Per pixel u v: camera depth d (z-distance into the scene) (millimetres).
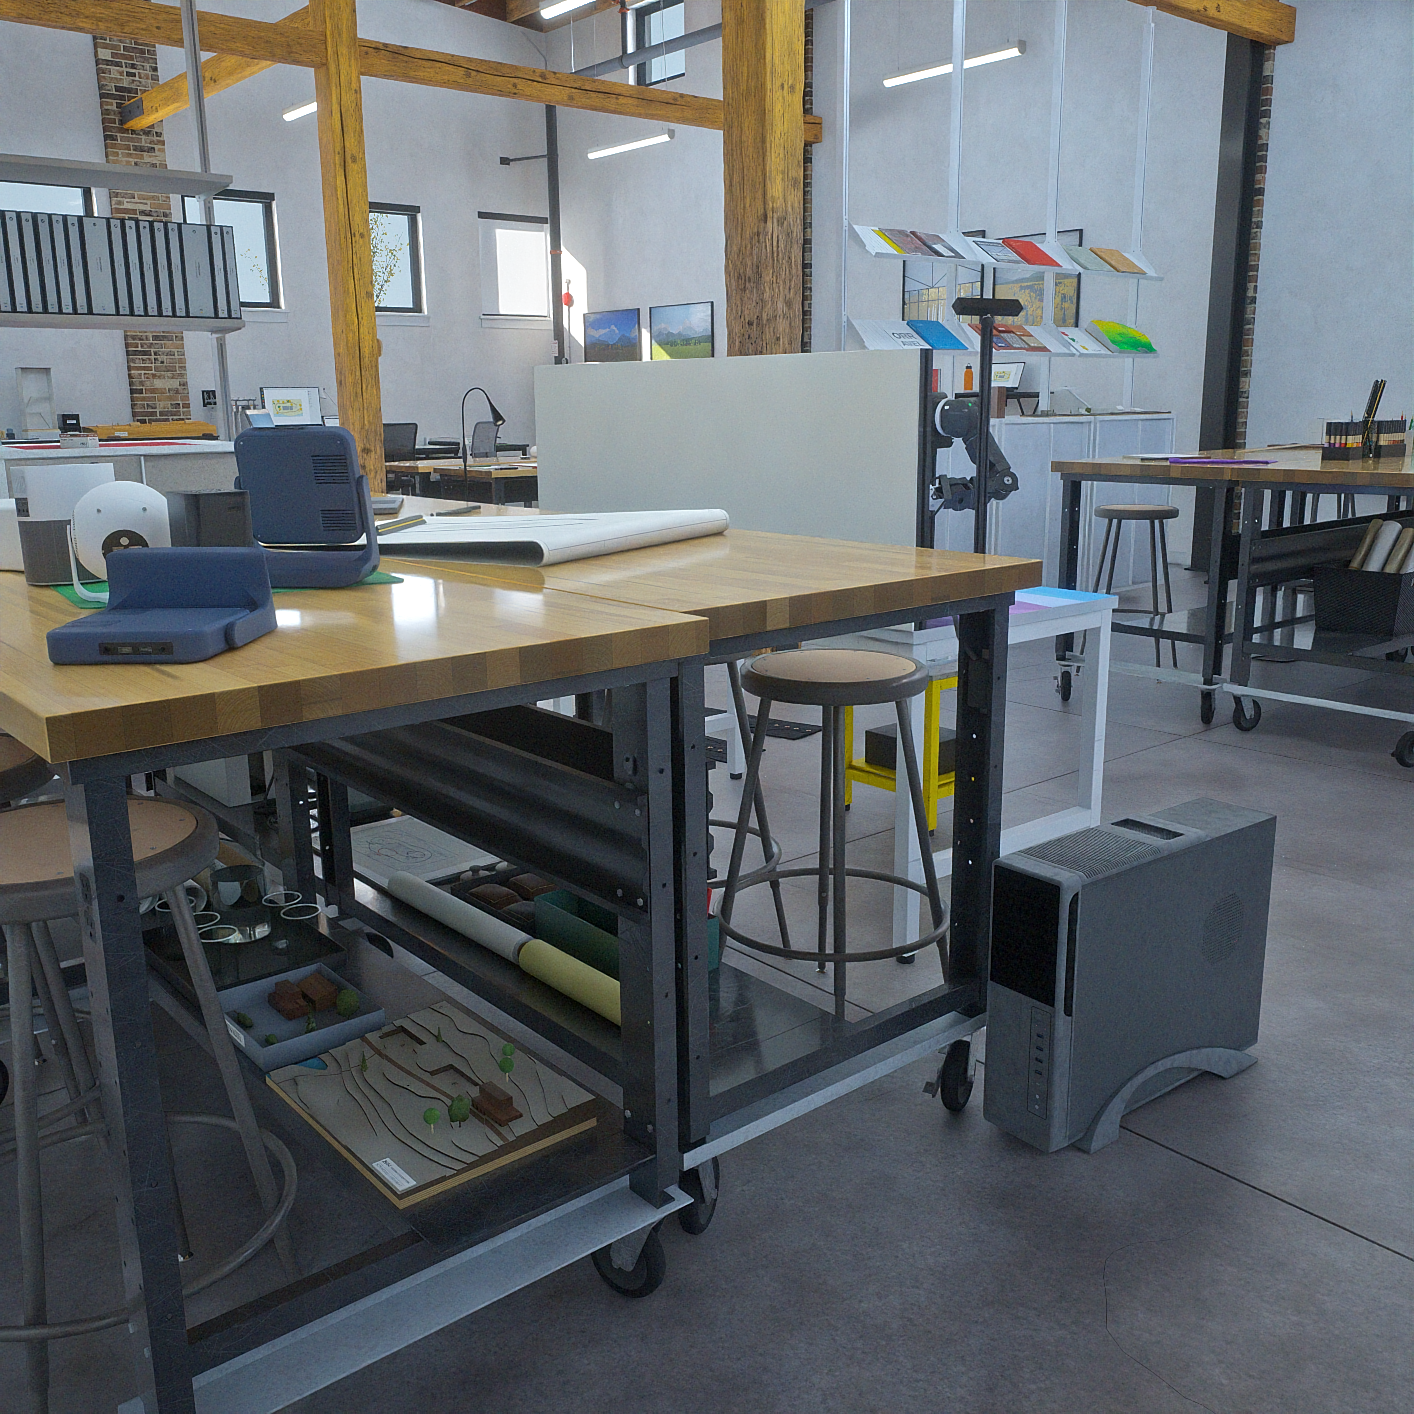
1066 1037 2157
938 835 3824
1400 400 8412
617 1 12692
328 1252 1984
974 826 2316
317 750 2435
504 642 1488
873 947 3055
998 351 7050
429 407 14437
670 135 11696
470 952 2436
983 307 2789
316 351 13531
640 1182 1830
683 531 2495
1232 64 8658
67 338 12033
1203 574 9187
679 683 1770
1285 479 4584
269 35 8605
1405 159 8179
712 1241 1999
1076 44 9751
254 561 1544
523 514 3129
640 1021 1764
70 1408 1682
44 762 1918
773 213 5998
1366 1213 2048
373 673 1359
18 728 1243
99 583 1995
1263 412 9099
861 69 11314
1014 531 7178
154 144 12149
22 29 11418
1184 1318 1821
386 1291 1632
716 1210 2075
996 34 10254
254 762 3559
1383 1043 2579
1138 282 8079
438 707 1454
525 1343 1788
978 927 2340
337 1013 2128
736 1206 2085
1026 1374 1721
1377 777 4343
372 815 3231
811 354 2878
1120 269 7645
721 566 2130
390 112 13626
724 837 3829
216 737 1300
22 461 4016
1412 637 4910
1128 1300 1859
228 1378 1504
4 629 1613
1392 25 8121
